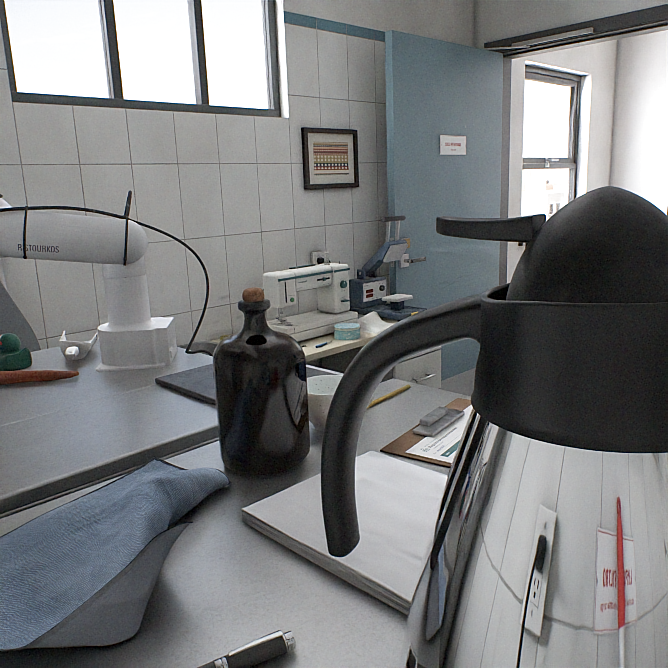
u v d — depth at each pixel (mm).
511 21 3636
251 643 446
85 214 2324
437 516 303
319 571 556
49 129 2197
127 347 1217
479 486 267
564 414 239
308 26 2926
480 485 267
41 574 551
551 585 239
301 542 575
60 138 2227
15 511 735
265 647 448
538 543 243
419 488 672
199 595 530
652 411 230
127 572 476
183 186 2587
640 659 228
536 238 266
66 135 2240
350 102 3175
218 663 435
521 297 262
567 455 240
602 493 234
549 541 240
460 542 272
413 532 585
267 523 611
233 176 2749
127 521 576
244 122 2752
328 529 354
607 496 233
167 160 2522
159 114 2473
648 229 241
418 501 644
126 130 2389
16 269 2182
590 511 235
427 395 1006
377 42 3252
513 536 250
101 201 2358
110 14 2344
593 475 235
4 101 2088
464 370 3852
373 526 599
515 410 254
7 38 2118
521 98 4267
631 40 5082
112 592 467
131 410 993
